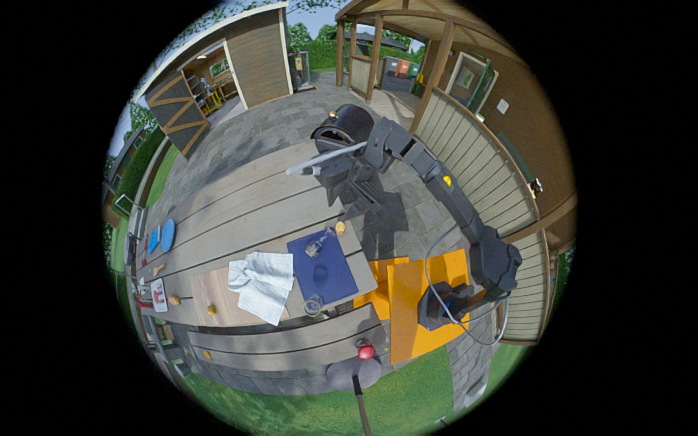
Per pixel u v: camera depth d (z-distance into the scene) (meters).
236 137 1.899
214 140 1.948
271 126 1.959
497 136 1.400
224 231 0.481
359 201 0.259
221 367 0.505
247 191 0.561
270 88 2.197
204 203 0.533
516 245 0.604
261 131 1.917
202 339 0.402
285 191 0.562
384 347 0.827
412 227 1.293
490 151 0.739
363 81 2.053
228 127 2.106
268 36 0.994
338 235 0.493
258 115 2.190
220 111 2.672
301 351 0.512
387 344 0.839
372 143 0.204
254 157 1.649
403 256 1.178
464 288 0.376
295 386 0.588
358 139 1.063
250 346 0.482
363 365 0.700
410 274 0.454
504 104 0.817
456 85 2.617
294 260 0.451
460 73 2.008
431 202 1.415
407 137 0.173
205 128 1.997
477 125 0.754
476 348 0.588
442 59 0.590
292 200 0.546
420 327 0.363
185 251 0.420
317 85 2.874
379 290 0.959
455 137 1.088
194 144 1.805
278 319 0.360
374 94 2.633
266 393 0.460
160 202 1.348
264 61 1.523
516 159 1.140
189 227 0.474
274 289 0.402
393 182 1.504
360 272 0.443
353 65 1.980
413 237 1.252
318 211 0.529
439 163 0.162
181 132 1.316
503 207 0.754
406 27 0.959
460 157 1.138
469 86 2.532
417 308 0.398
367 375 0.641
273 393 0.482
